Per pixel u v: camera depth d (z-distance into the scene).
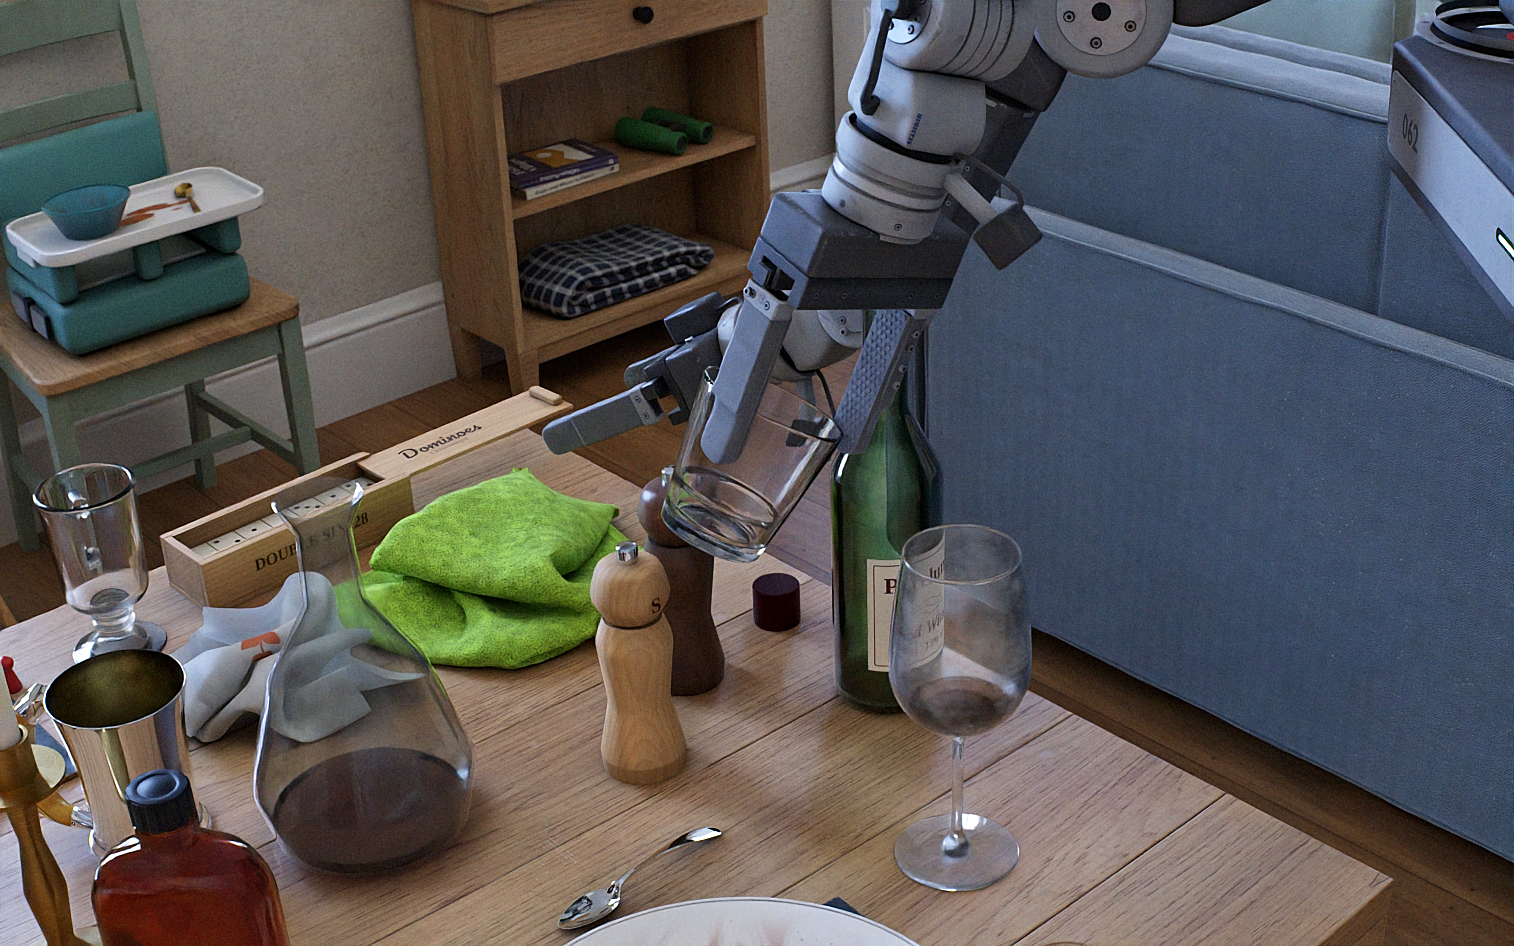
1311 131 2.181
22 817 1.012
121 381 2.727
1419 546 2.104
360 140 3.419
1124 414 2.393
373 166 3.455
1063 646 2.755
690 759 1.261
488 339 3.550
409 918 1.128
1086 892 1.119
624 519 1.560
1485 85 1.048
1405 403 2.057
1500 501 1.997
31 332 2.810
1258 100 2.234
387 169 3.477
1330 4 3.917
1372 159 2.131
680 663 1.318
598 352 3.780
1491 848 2.159
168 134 3.165
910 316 1.088
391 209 3.511
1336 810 2.373
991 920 1.102
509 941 1.106
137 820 0.888
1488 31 1.156
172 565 1.476
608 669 1.210
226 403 3.391
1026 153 2.541
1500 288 0.946
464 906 1.137
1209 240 2.352
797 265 1.008
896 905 1.119
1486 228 0.965
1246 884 1.114
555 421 1.407
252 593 1.473
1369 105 2.135
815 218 1.000
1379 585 2.165
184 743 1.174
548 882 1.154
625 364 3.721
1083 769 1.227
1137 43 1.148
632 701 1.217
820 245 0.994
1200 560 2.372
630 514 1.567
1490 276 0.962
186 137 3.189
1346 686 2.251
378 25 3.363
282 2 3.223
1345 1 3.882
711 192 3.880
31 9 2.879
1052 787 1.212
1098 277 2.350
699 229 3.952
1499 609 2.043
